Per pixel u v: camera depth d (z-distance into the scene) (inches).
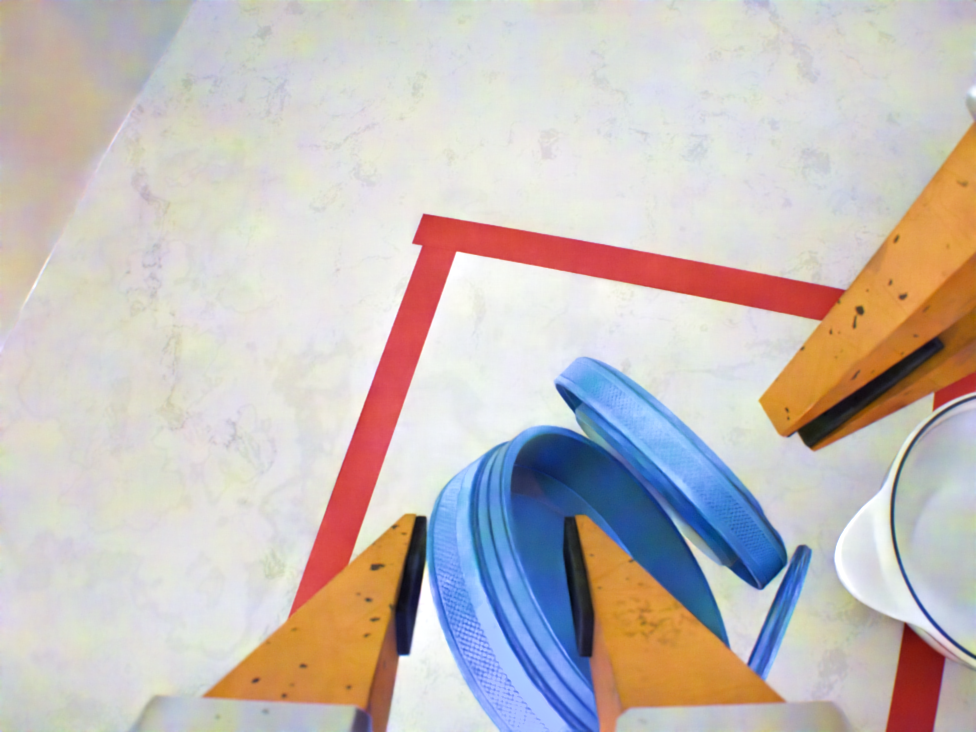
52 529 17.49
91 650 16.16
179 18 23.75
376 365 17.86
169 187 21.14
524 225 18.75
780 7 20.38
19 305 20.16
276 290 19.14
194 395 18.32
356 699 3.43
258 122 21.56
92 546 17.16
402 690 14.91
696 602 6.55
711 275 17.43
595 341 17.25
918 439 13.10
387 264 18.92
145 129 22.26
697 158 18.77
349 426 17.36
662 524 6.82
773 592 14.55
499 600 4.75
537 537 6.33
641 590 4.46
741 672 3.61
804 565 6.12
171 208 20.81
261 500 16.98
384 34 22.19
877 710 13.37
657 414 6.11
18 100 18.63
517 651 4.66
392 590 4.46
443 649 15.12
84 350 19.39
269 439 17.54
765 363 16.42
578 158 19.30
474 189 19.41
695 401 16.34
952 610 13.58
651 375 16.73
